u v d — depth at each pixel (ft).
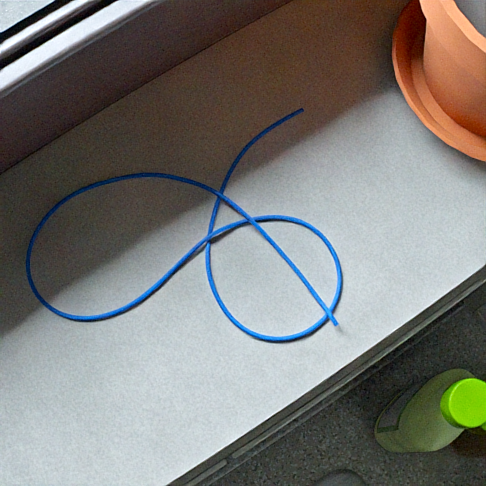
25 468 1.473
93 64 1.361
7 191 1.618
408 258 1.590
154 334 1.545
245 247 1.592
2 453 1.480
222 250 1.590
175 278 1.575
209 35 1.528
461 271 1.584
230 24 1.538
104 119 1.661
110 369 1.527
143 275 1.575
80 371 1.525
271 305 1.563
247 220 1.596
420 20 1.694
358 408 2.351
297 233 1.601
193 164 1.636
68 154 1.640
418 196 1.624
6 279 1.570
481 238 1.602
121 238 1.594
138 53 1.424
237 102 1.673
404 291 1.572
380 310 1.562
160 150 1.644
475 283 1.639
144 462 1.481
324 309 1.545
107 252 1.587
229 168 1.628
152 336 1.544
